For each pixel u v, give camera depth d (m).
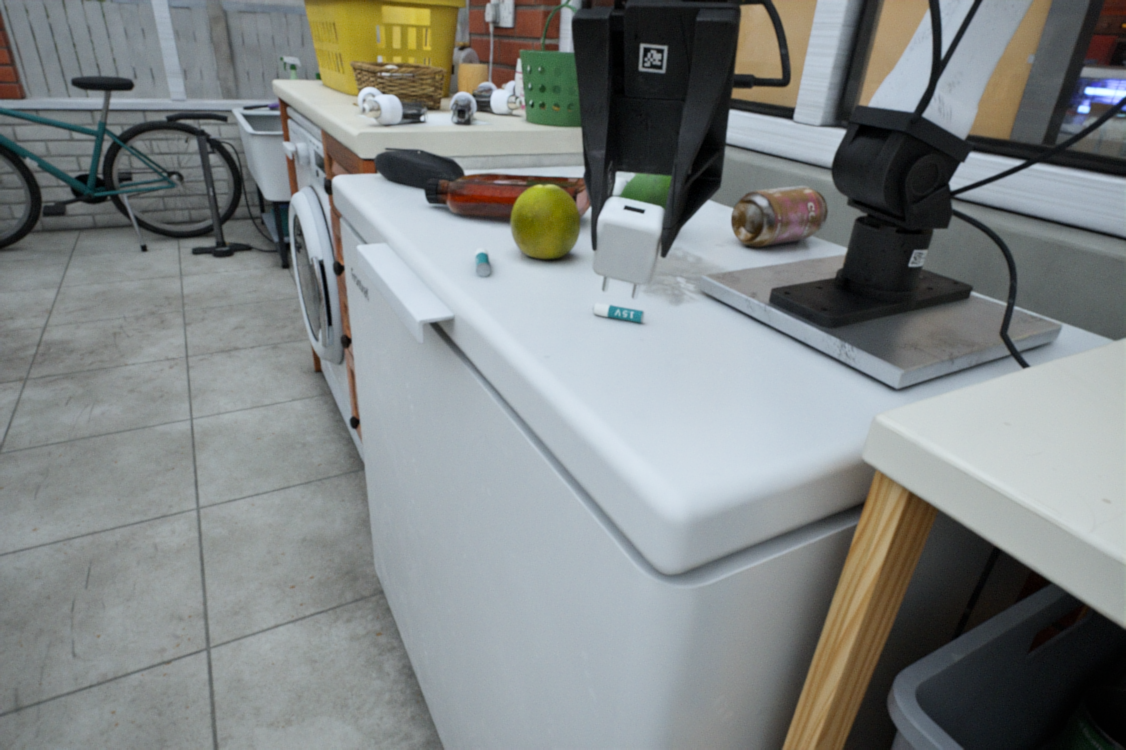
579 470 0.425
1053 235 0.725
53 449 1.754
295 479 1.699
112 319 2.506
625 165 0.418
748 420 0.421
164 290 2.795
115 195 3.196
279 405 2.019
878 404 0.451
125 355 2.252
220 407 1.989
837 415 0.434
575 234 0.679
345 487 1.681
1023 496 0.280
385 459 1.050
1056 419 0.342
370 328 0.972
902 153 0.492
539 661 0.570
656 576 0.383
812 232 0.802
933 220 0.518
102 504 1.571
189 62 4.841
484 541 0.652
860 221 0.560
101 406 1.956
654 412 0.424
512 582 0.597
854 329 0.521
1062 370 0.397
